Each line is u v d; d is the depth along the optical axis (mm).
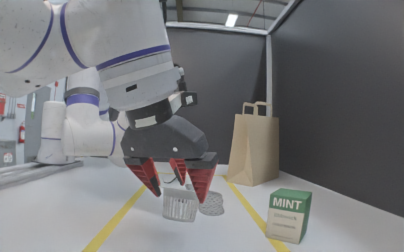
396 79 444
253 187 836
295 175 1076
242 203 624
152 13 221
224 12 9672
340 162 712
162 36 239
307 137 982
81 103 501
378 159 517
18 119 3595
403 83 418
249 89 1510
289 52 1193
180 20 9716
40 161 775
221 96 1491
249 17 10257
